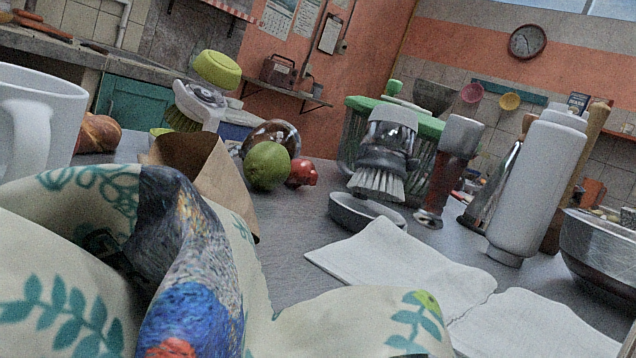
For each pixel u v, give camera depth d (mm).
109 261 233
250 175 557
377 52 4003
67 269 175
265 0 2932
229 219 238
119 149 547
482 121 3716
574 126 601
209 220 202
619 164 3121
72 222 215
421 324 233
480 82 3727
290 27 3168
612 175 3141
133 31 2373
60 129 284
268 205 531
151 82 1894
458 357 325
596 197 3067
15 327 149
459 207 1016
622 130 2944
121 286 201
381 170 537
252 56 3019
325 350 221
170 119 580
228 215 244
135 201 205
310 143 3784
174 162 497
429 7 4081
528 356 361
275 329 259
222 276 195
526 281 592
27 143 245
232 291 203
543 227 622
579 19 3337
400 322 231
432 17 4056
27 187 191
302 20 3223
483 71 3741
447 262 484
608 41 3215
